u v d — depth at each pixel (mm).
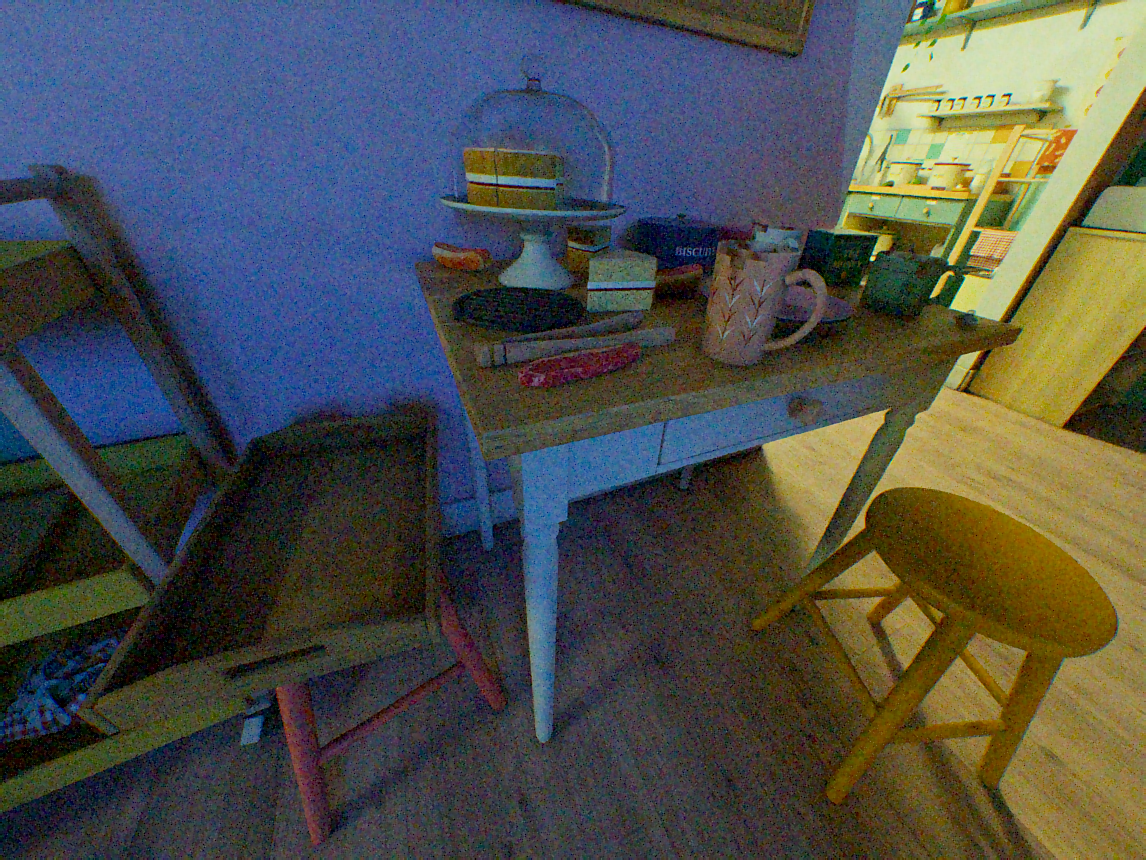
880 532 621
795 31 824
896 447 712
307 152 617
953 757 755
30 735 615
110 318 618
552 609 511
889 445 712
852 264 729
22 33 465
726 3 745
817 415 477
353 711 765
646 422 346
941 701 837
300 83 578
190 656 409
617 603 985
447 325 461
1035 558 596
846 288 740
